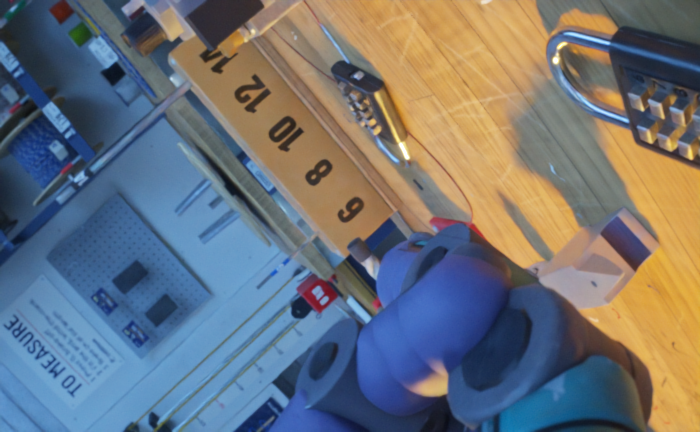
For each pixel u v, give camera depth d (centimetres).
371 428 6.6
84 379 239.6
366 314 208.6
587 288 30.4
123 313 240.0
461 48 32.7
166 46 241.7
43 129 207.0
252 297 252.7
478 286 5.9
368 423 6.6
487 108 35.3
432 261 7.8
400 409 6.4
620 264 30.1
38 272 234.1
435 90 39.0
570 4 23.4
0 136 209.9
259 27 33.0
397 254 9.0
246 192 181.2
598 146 28.9
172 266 243.8
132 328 236.2
